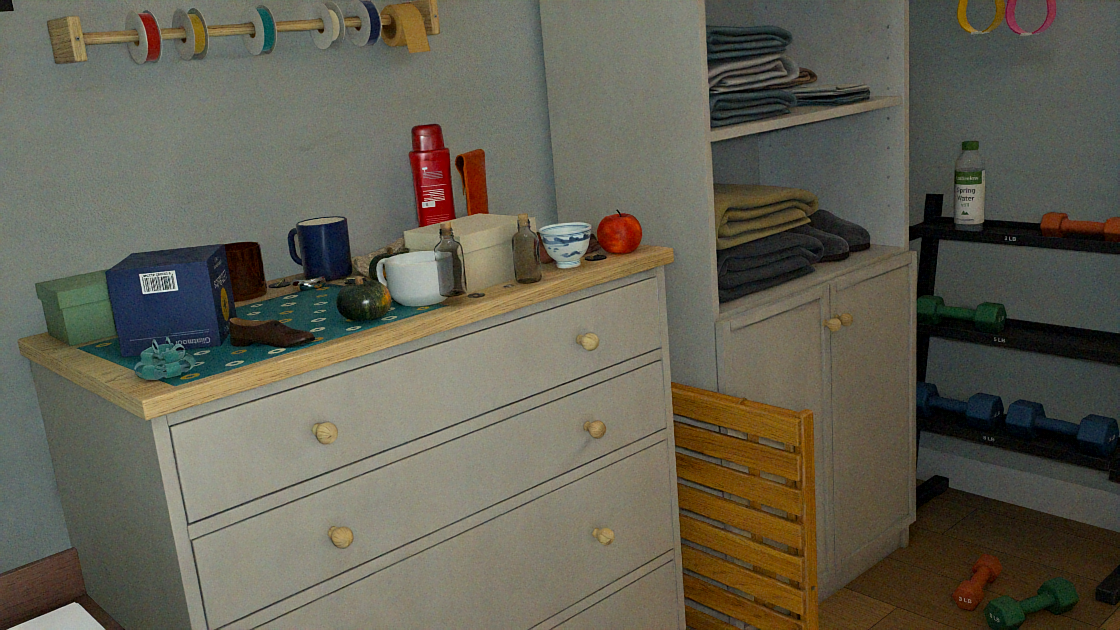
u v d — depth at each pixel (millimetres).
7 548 1538
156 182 1613
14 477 1531
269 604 1317
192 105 1635
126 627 1460
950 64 2558
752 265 2050
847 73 2336
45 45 1482
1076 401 2524
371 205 1877
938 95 2599
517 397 1552
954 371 2743
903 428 2412
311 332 1385
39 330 1528
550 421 1604
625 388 1708
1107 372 2454
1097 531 2520
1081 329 2320
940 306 2479
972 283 2649
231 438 1252
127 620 1448
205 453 1232
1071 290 2471
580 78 2017
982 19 2475
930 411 2519
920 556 2477
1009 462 2689
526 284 1552
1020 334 2367
